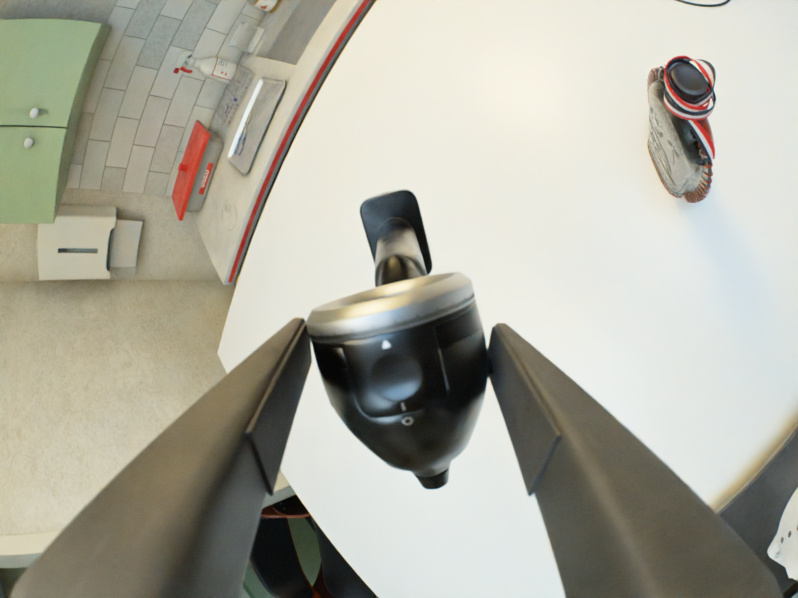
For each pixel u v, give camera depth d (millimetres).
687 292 285
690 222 276
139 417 830
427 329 74
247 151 834
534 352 83
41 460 473
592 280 359
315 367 671
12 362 567
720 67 200
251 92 859
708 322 268
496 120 421
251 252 826
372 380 75
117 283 1173
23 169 430
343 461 635
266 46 871
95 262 967
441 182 482
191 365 1130
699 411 270
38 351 683
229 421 54
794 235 177
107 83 658
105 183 898
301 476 734
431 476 97
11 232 639
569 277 377
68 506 452
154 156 993
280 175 743
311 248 668
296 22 862
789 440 152
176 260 1379
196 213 1100
